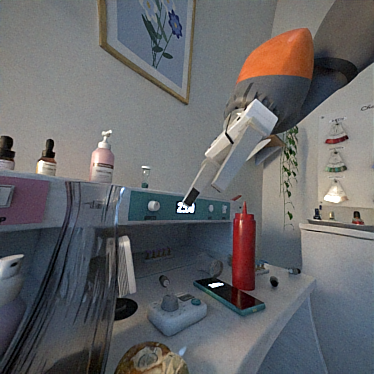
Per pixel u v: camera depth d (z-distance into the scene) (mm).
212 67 1179
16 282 193
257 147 1447
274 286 506
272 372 680
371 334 953
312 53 369
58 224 335
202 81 1103
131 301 378
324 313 1021
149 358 245
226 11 1293
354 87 1448
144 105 804
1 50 527
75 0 647
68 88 603
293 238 1527
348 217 1352
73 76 615
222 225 842
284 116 360
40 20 582
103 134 576
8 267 192
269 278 572
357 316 967
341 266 992
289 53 345
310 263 1060
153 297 403
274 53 352
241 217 496
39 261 489
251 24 1568
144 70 794
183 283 484
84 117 631
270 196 1674
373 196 1292
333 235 1016
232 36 1359
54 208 331
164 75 873
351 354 984
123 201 424
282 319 392
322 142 1473
